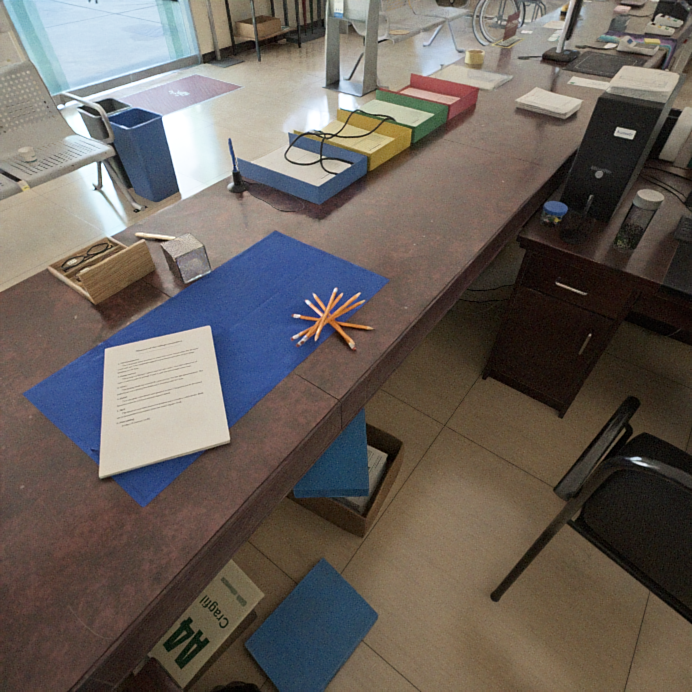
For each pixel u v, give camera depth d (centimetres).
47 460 74.6
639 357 203.4
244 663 125.7
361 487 135.8
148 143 278.8
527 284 153.2
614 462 76.0
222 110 422.0
